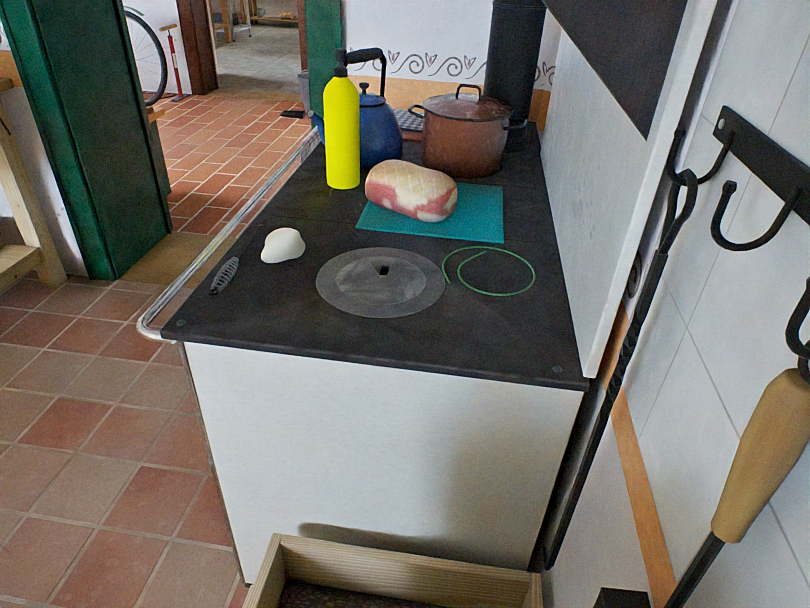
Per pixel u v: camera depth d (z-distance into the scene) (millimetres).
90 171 2003
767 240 339
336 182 1138
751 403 355
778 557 308
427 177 997
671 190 460
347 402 774
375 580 933
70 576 1231
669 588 457
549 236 1010
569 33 495
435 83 1634
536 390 712
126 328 1984
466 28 1538
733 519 319
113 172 2135
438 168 1228
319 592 937
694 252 469
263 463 882
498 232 1004
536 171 1285
